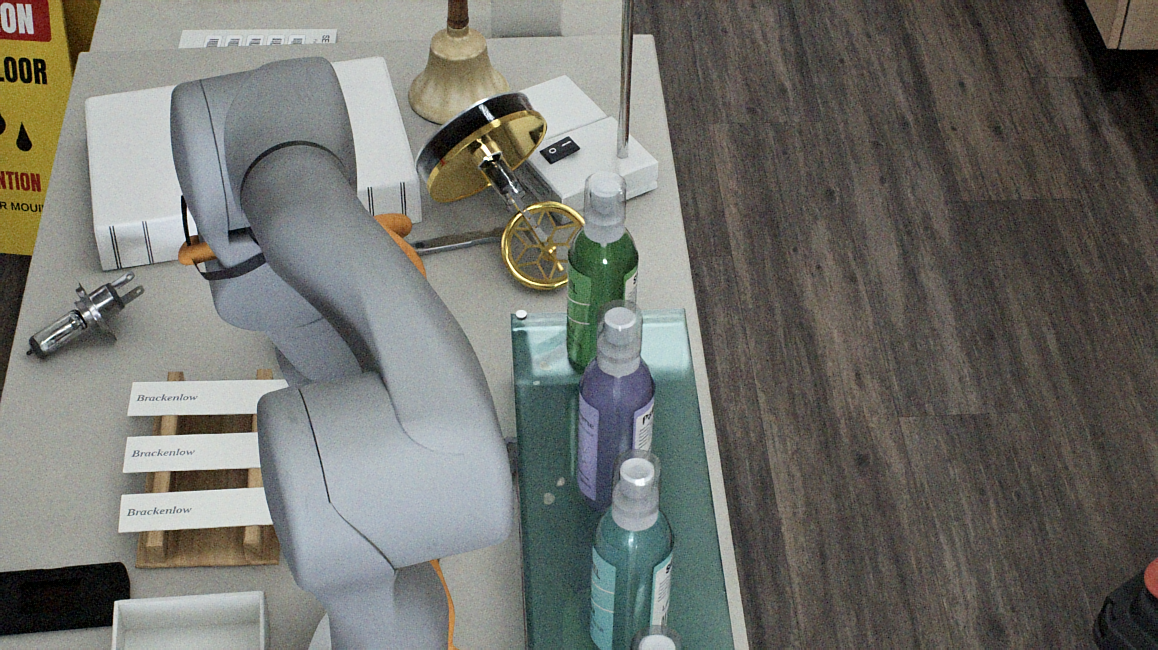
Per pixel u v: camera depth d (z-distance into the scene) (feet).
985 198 9.236
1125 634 5.512
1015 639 7.283
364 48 5.070
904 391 8.265
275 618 3.684
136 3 6.026
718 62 10.022
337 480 1.898
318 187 2.145
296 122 2.433
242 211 2.495
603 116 4.703
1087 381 8.321
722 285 8.749
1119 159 9.483
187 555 3.778
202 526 3.746
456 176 4.419
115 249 4.367
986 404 8.212
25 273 8.753
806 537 7.656
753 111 9.714
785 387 8.275
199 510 3.776
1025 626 7.330
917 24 10.318
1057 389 8.283
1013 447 8.027
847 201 9.201
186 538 3.810
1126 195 9.274
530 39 5.107
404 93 4.924
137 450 3.891
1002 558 7.581
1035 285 8.779
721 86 9.867
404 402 1.933
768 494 7.823
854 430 8.092
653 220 4.566
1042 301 8.699
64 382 4.144
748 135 9.568
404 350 1.966
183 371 4.175
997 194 9.260
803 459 7.967
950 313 8.632
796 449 8.008
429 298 2.019
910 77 9.956
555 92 4.772
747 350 8.440
